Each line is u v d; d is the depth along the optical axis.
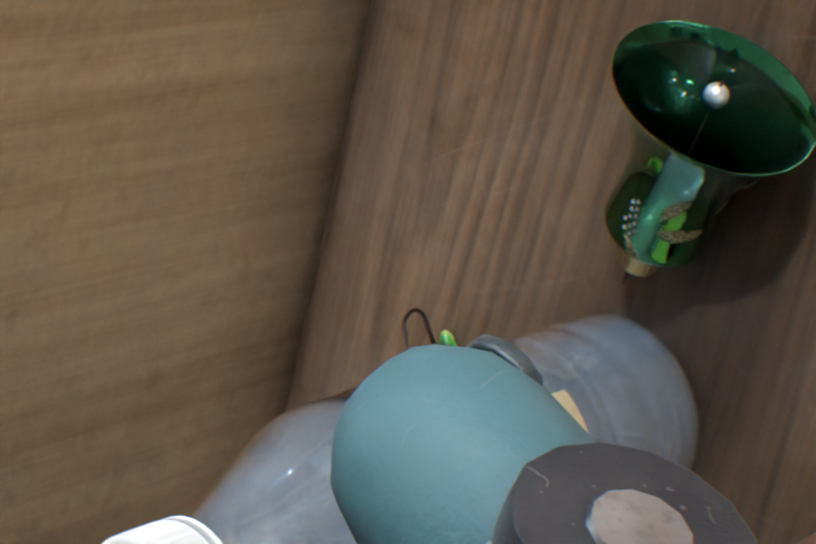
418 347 0.164
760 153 0.535
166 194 0.617
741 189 0.524
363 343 0.668
